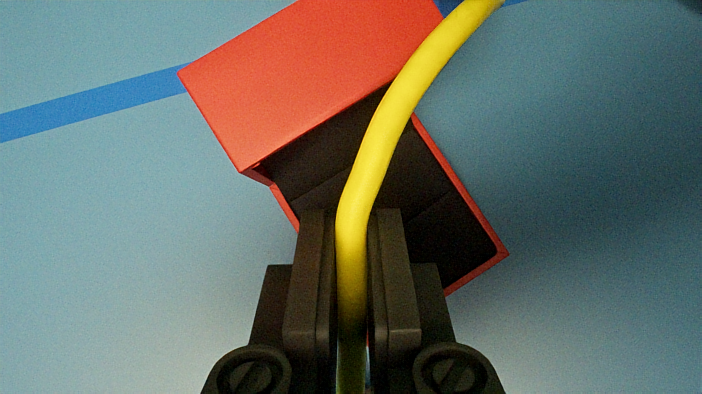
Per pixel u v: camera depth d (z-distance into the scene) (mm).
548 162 199
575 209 196
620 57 205
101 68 205
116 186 198
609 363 188
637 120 202
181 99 203
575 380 187
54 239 195
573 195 197
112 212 196
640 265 193
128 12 209
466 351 74
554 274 193
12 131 201
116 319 191
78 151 200
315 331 76
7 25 208
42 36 207
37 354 189
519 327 190
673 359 188
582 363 188
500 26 207
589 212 196
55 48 206
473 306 191
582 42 206
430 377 72
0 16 208
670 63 205
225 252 194
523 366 188
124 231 195
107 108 202
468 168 199
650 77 204
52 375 188
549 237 195
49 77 204
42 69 205
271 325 87
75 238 195
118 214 196
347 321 111
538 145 200
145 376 188
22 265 194
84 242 195
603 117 202
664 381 187
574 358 188
